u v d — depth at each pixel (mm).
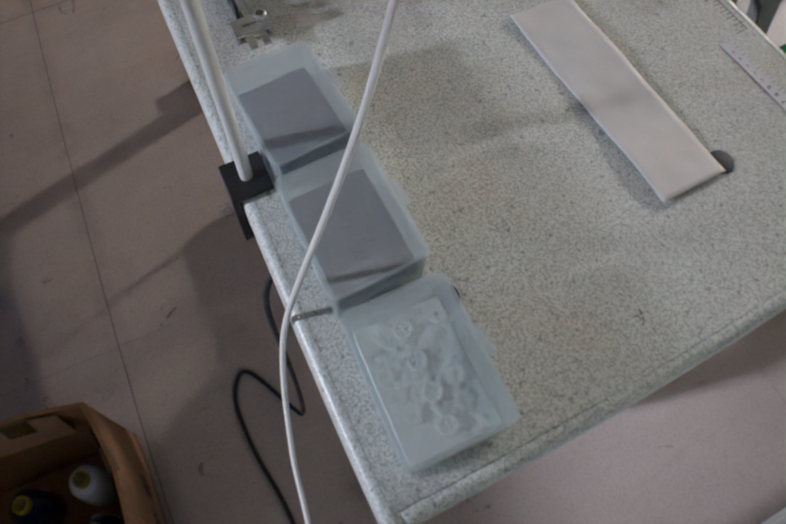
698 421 1178
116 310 1323
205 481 1144
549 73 674
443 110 651
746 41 693
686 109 646
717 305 535
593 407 495
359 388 507
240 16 728
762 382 1211
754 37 696
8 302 1334
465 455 478
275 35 711
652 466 1138
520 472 1143
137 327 1303
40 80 1660
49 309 1325
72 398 1225
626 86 659
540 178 606
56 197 1471
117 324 1307
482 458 476
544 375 509
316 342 528
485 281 552
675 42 694
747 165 609
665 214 583
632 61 681
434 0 736
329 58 692
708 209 585
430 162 618
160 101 1615
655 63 679
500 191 599
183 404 1220
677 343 519
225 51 700
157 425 1198
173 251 1393
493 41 700
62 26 1763
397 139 633
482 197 596
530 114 646
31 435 990
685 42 694
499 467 473
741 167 608
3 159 1530
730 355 1244
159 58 1693
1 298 1338
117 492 938
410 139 633
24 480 1125
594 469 1140
